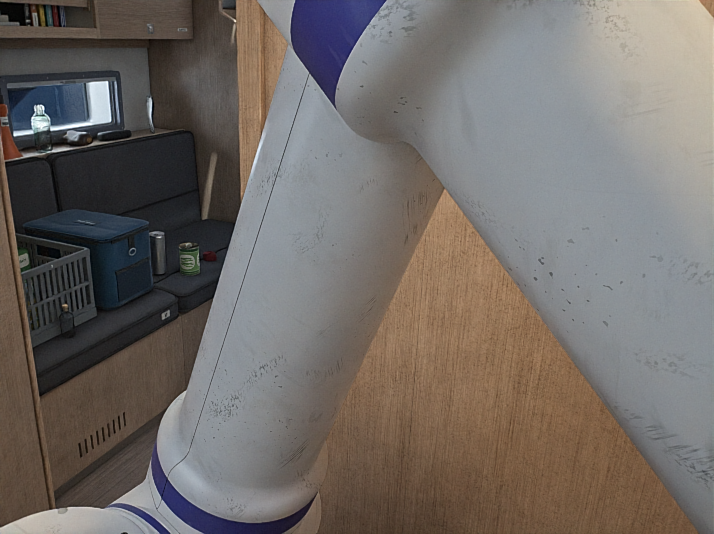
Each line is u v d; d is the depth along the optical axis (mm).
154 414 2313
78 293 2006
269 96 955
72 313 1995
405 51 183
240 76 949
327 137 374
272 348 452
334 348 457
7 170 2226
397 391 1019
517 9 177
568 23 174
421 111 204
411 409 1018
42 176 2352
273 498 537
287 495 545
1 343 1295
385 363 1012
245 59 938
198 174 3198
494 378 942
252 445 501
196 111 3091
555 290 196
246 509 525
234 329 462
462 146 198
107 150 2630
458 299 928
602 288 183
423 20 176
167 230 3013
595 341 193
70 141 2649
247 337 456
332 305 432
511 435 959
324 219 397
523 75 179
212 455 517
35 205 2336
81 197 2525
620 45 173
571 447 925
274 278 427
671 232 170
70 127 2774
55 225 2145
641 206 172
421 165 386
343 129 369
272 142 404
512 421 951
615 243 177
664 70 172
